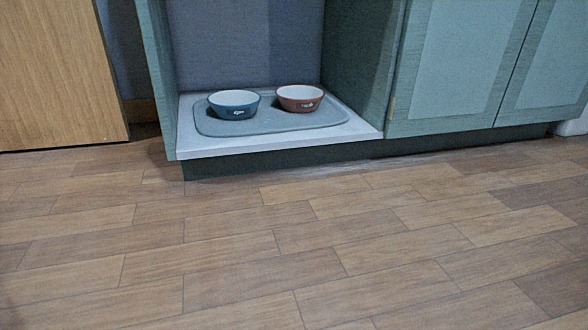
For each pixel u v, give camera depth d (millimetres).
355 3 775
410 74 669
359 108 821
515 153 875
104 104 797
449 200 676
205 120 765
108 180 706
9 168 737
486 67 714
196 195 667
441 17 624
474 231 593
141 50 900
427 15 615
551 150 897
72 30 705
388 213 633
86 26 708
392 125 722
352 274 498
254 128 732
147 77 939
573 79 808
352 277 493
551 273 511
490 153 871
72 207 621
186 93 945
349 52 837
